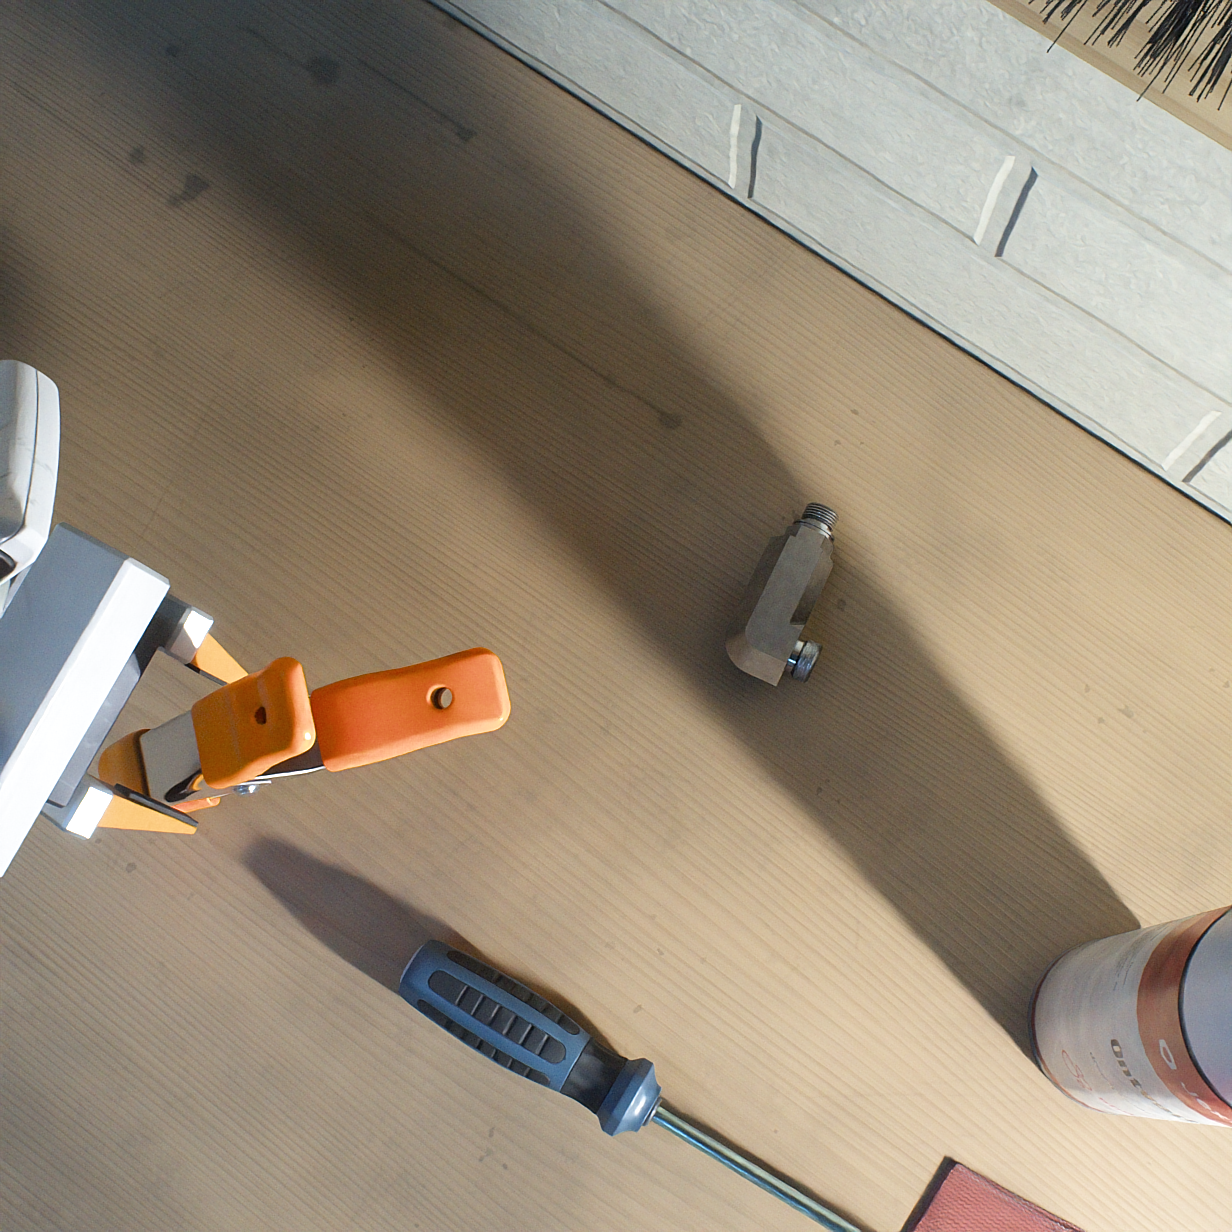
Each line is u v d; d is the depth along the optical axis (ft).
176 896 2.231
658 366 2.402
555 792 2.257
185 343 2.421
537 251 2.448
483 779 2.263
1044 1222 2.111
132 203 2.476
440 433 2.383
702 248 2.446
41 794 1.471
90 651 1.440
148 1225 2.132
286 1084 2.171
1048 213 2.000
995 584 2.318
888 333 2.410
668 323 2.418
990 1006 2.182
